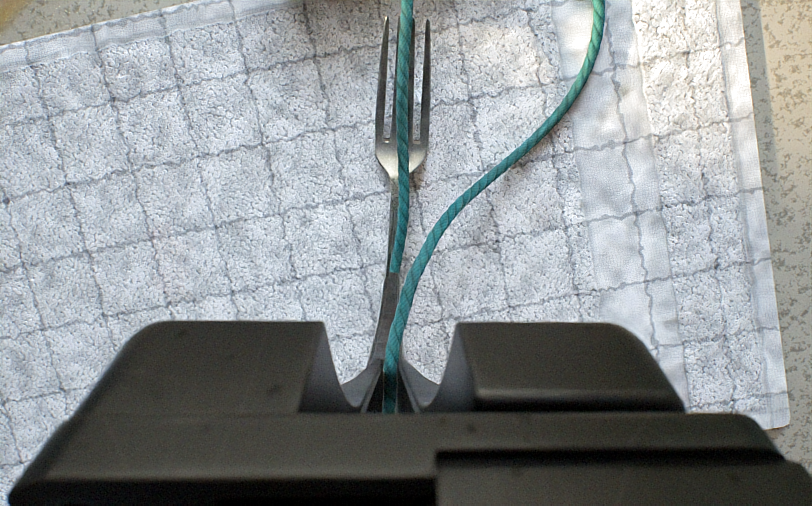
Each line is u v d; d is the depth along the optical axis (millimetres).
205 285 198
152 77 188
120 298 199
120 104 190
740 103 183
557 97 184
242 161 191
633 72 182
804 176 189
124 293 199
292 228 193
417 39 183
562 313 194
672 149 185
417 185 190
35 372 204
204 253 196
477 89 185
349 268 194
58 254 198
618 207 189
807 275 193
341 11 183
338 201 192
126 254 197
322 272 195
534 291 194
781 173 189
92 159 193
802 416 200
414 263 145
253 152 190
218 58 186
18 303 200
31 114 191
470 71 184
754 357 194
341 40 184
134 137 191
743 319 192
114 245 197
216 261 196
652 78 182
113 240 196
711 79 182
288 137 189
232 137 190
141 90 189
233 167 191
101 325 201
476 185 173
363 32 184
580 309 194
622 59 182
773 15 182
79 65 188
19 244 198
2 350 203
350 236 193
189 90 188
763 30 183
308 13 183
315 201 192
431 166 189
